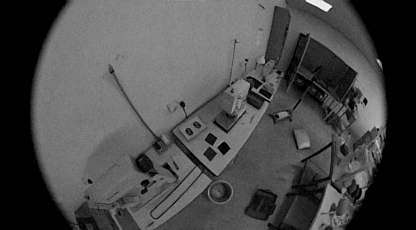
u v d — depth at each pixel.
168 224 0.753
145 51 0.397
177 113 0.860
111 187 0.214
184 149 1.352
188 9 0.395
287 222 0.501
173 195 0.543
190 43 0.569
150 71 0.485
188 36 0.525
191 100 0.913
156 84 0.562
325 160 1.092
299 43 1.962
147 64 0.448
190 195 0.553
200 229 0.745
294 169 1.183
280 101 2.234
